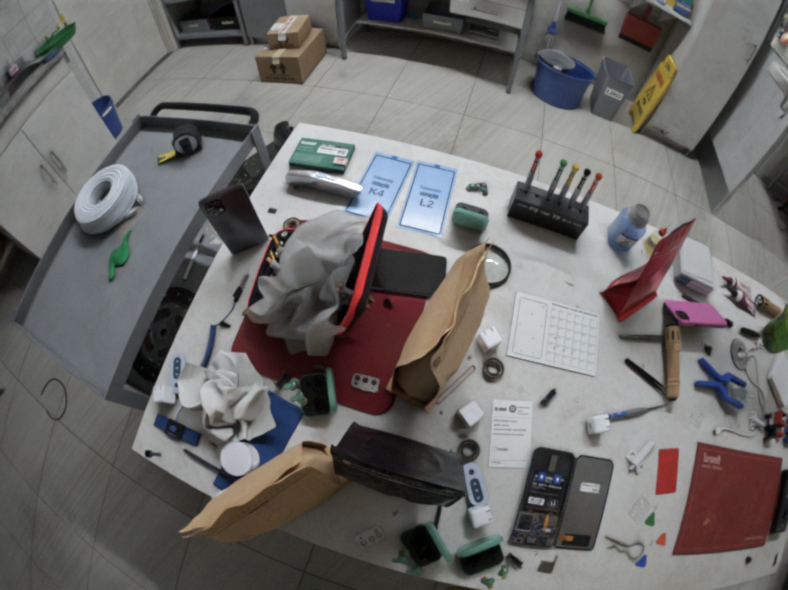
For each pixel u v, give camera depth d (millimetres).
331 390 504
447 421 544
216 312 611
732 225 1686
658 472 494
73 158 1460
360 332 596
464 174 723
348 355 581
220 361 556
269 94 2007
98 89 1824
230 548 1108
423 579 1080
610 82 1700
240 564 1085
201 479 503
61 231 654
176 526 1125
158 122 787
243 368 569
